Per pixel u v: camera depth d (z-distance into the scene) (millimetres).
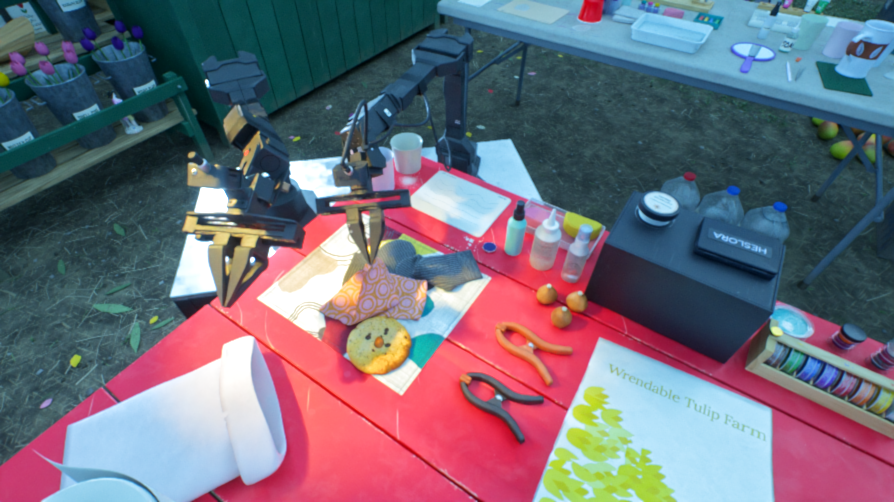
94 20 1953
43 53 1738
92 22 1940
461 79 968
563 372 684
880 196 1519
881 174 1603
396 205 699
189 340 720
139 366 688
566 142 2419
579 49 1618
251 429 555
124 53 1968
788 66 1400
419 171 1030
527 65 3061
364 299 718
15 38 1764
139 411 604
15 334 1575
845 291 1727
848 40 1411
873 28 1268
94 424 610
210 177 486
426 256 847
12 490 568
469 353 716
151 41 2136
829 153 2362
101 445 586
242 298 778
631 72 2997
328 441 612
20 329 1589
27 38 1788
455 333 731
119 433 592
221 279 544
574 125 2538
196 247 1098
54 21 1872
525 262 839
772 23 1522
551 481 578
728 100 2744
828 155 2349
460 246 866
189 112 2084
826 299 1700
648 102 2722
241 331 732
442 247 864
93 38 1850
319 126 2516
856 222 1996
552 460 596
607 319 752
